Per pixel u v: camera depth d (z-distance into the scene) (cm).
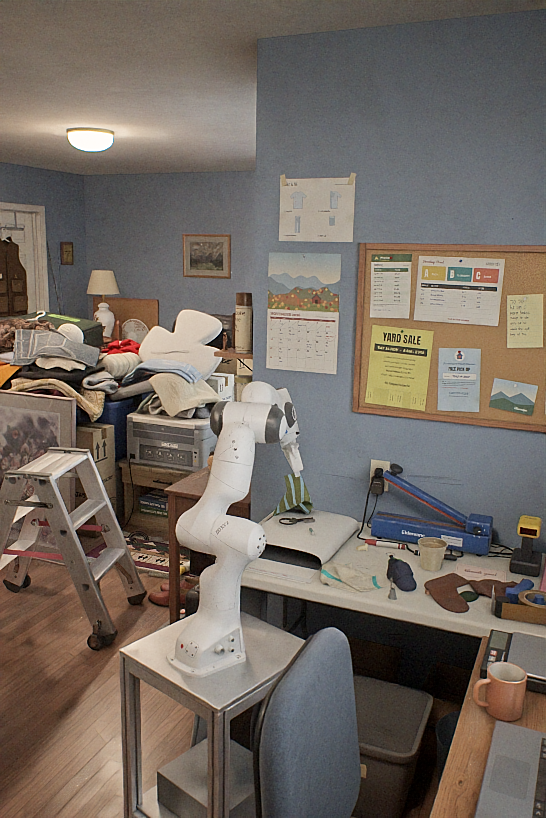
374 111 243.5
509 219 233.1
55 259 729.2
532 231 231.1
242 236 697.1
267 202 264.7
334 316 262.3
